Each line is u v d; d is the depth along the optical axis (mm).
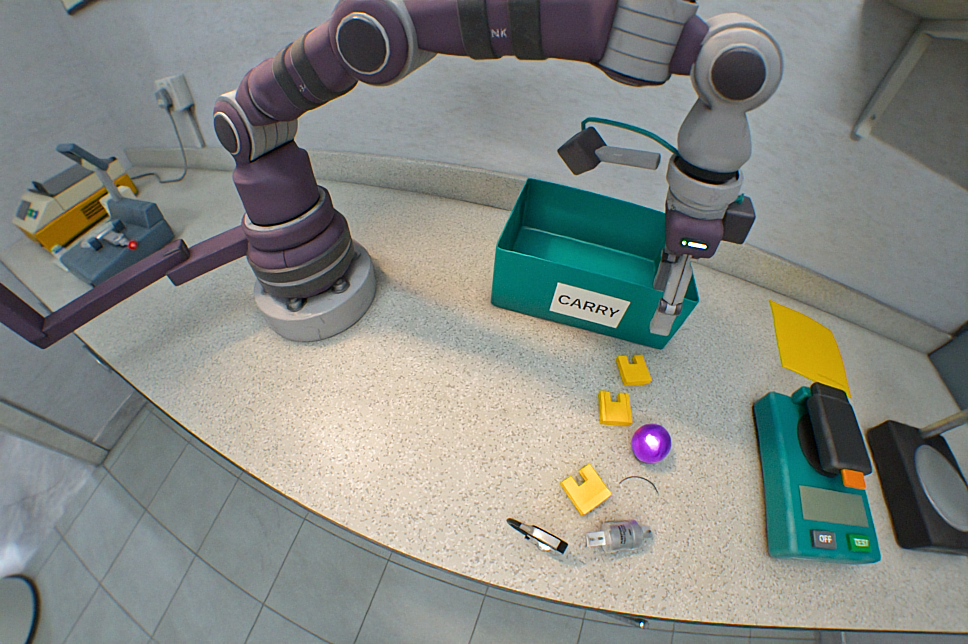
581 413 352
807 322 473
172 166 766
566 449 324
